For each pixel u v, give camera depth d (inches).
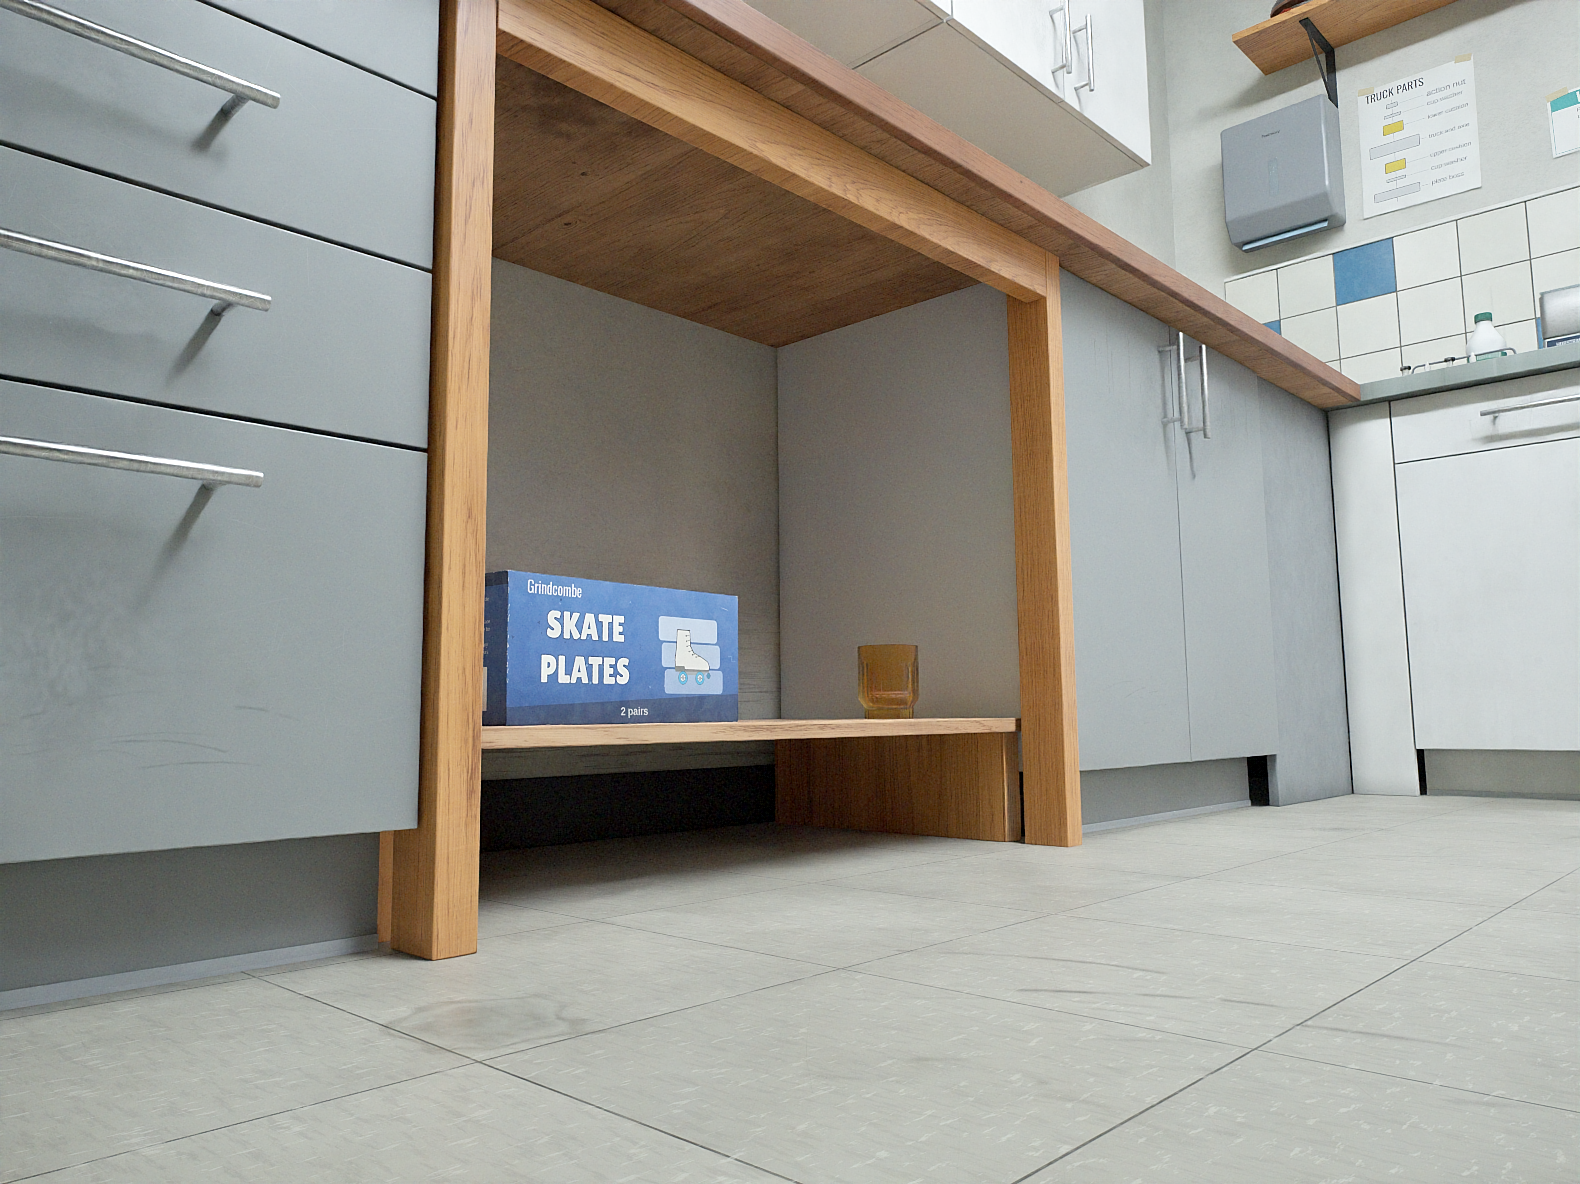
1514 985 30.34
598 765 68.78
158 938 32.14
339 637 34.08
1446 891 45.97
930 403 73.17
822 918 41.31
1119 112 100.65
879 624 74.69
